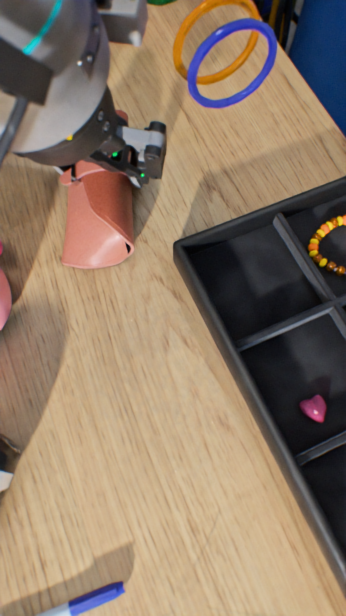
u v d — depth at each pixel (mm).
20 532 327
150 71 506
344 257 409
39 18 171
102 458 348
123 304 397
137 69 507
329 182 416
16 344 382
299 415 354
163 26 535
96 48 224
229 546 326
